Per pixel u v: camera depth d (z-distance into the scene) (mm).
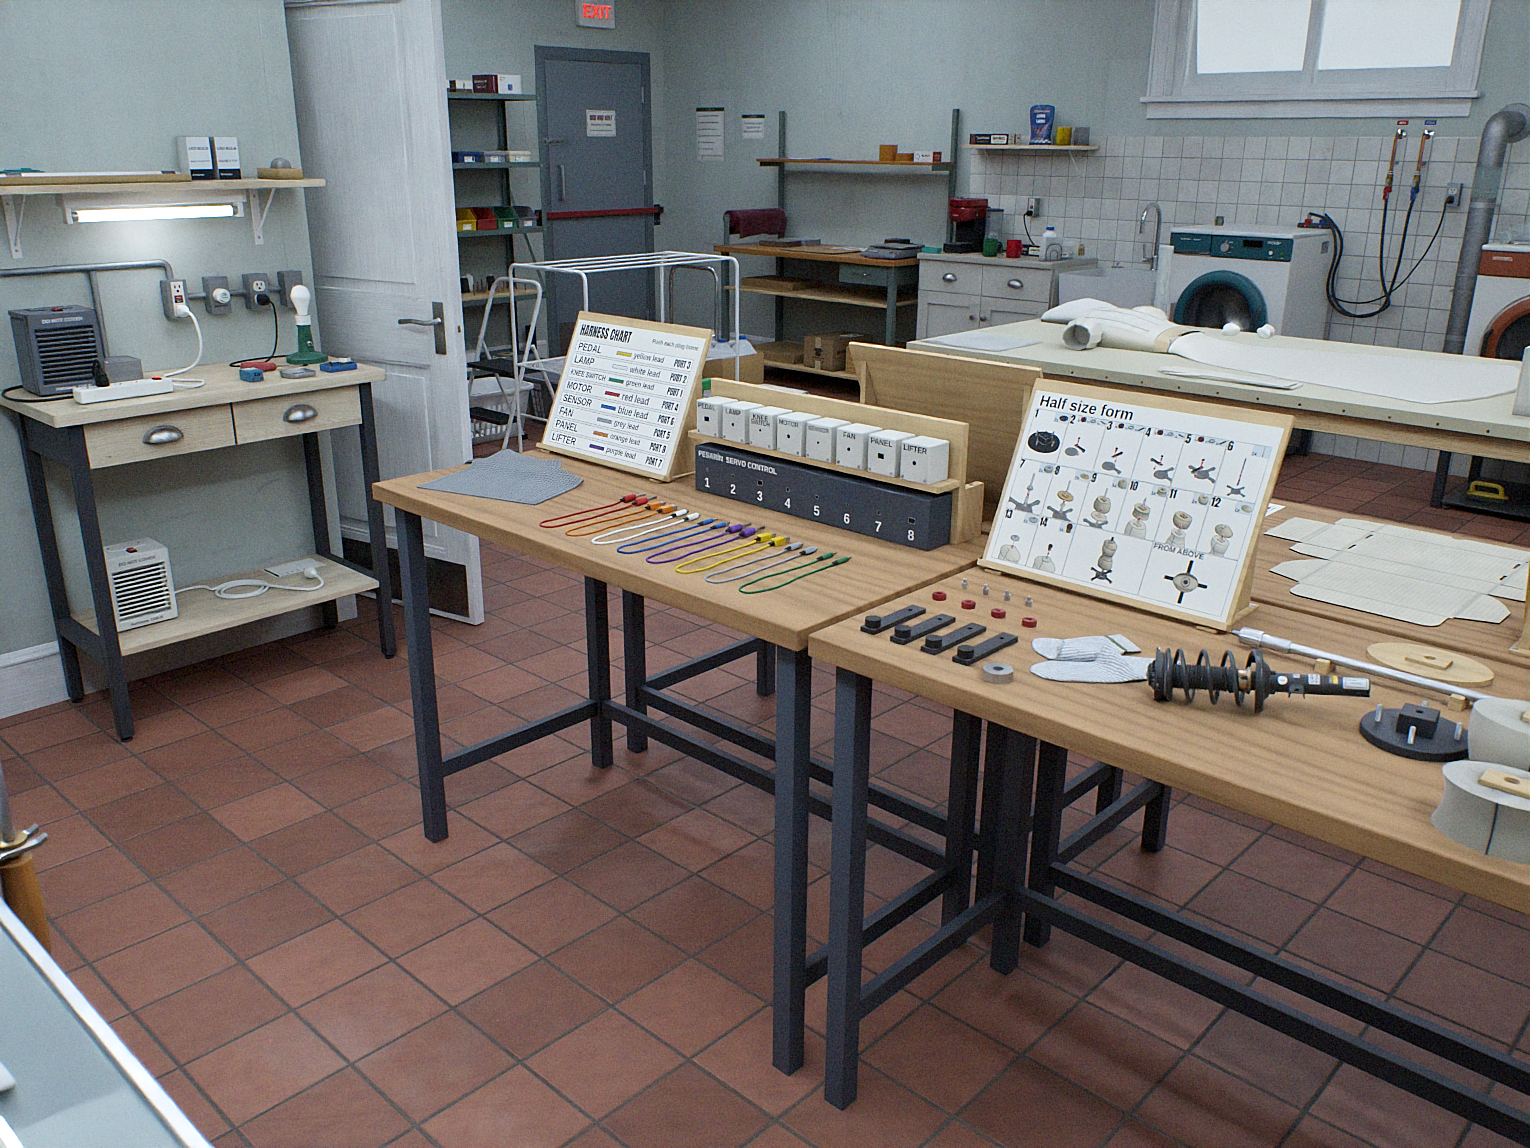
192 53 3497
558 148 8615
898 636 1826
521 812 3040
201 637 3884
